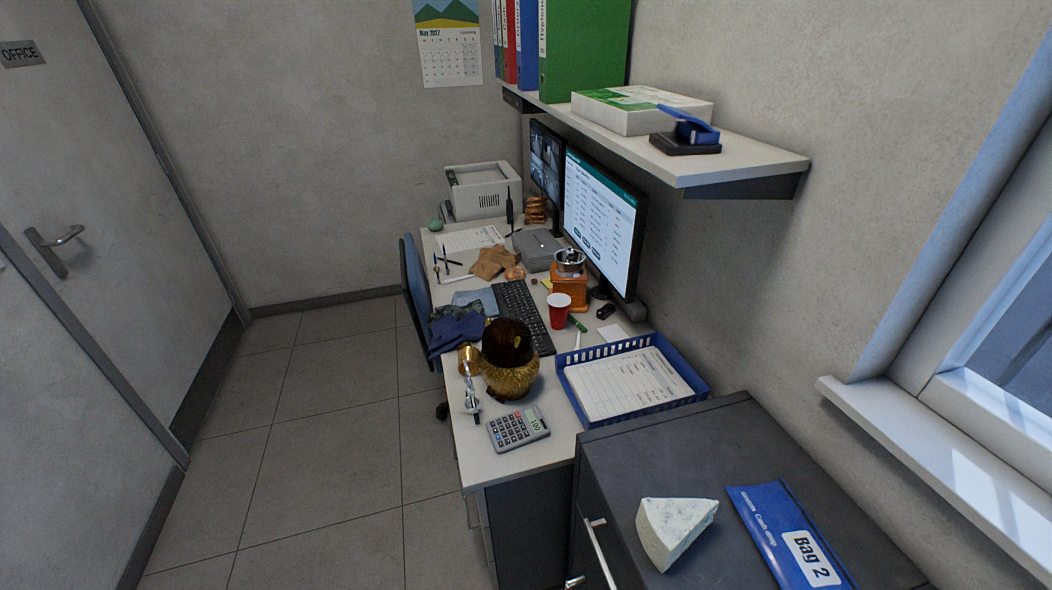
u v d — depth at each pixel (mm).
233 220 2405
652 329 1393
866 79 634
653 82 1162
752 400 980
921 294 665
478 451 1024
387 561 1509
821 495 787
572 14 1118
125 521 1474
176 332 1953
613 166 1480
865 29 623
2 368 1159
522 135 2570
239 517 1657
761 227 881
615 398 1114
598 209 1329
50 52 1521
